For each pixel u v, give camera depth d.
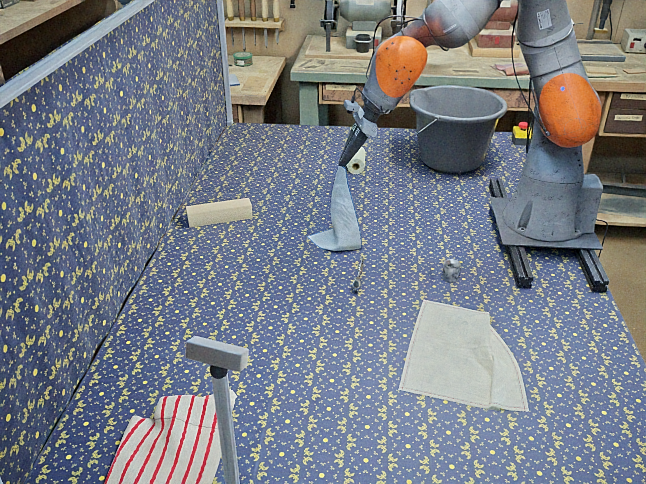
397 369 1.476
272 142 2.563
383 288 1.739
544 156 1.817
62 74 1.301
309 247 1.911
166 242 1.933
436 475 1.232
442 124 2.188
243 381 1.442
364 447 1.288
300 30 3.342
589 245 1.839
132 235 1.710
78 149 1.385
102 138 1.499
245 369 1.474
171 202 2.042
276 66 3.277
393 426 1.333
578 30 3.208
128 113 1.643
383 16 3.003
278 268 1.818
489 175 2.319
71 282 1.383
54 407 1.330
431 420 1.347
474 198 2.172
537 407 1.379
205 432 1.305
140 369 1.474
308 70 2.841
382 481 1.220
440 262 1.846
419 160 2.424
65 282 1.351
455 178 2.298
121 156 1.611
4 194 1.115
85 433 1.317
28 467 1.232
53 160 1.278
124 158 1.635
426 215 2.074
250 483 1.216
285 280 1.769
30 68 1.165
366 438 1.307
